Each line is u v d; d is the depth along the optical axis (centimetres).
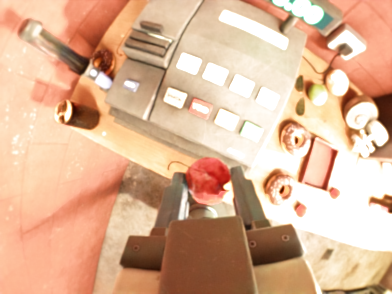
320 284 141.8
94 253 121.0
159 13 26.6
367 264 143.5
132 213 138.0
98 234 120.1
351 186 47.6
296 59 27.8
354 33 26.5
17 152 32.1
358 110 40.0
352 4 21.0
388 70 29.4
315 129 47.2
